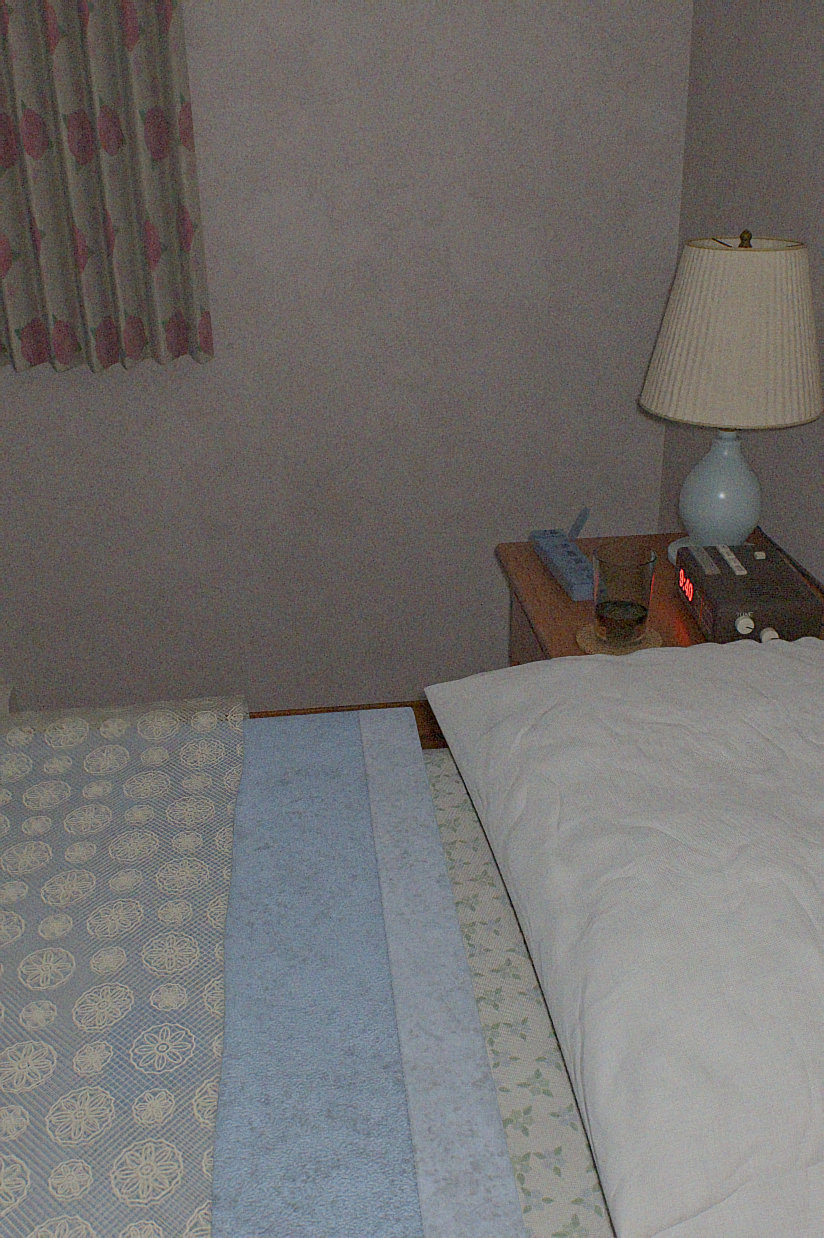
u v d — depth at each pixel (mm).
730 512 1393
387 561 2100
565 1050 661
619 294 1926
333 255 1848
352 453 2001
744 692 902
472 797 924
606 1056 616
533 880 760
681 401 1311
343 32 1701
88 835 901
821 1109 570
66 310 1762
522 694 950
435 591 2138
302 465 2001
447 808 1014
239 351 1901
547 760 843
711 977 625
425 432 1998
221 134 1747
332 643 2164
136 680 2154
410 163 1796
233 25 1680
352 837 899
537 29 1727
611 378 1990
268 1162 615
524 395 1987
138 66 1593
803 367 1286
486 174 1816
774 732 853
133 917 813
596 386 1994
